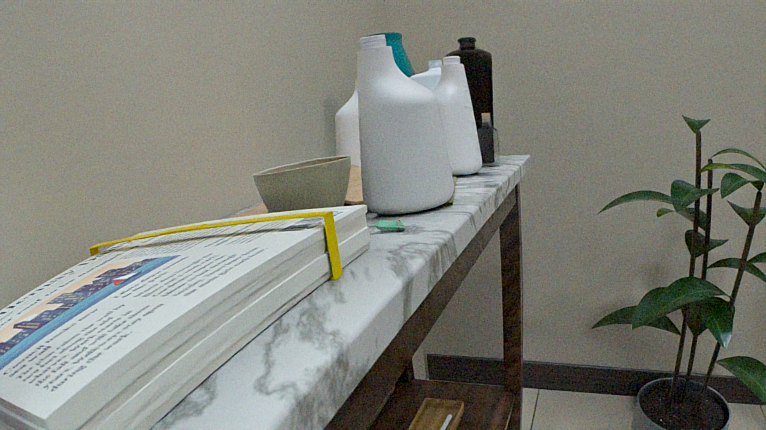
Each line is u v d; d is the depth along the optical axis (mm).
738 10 752
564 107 1101
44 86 307
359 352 249
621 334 1378
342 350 232
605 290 1327
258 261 250
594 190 1193
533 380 1541
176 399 195
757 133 932
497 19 1019
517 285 1069
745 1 722
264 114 711
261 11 628
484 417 1138
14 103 275
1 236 312
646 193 864
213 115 596
